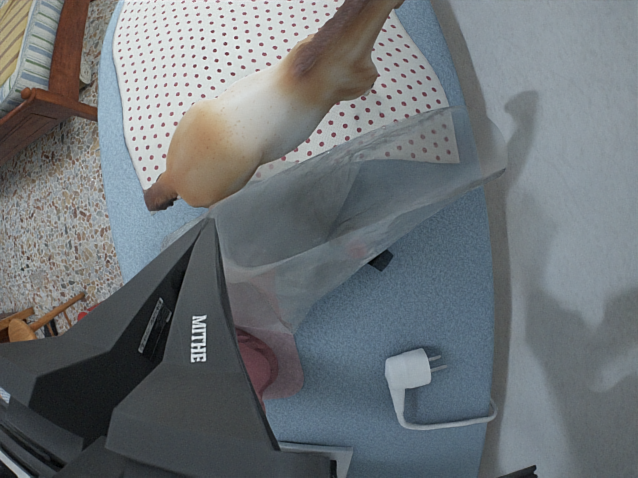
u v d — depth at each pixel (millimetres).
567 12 121
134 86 252
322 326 280
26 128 746
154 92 253
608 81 114
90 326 54
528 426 266
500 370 355
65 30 701
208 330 59
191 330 58
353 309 278
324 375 286
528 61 194
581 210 182
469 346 283
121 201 267
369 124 258
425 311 278
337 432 296
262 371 246
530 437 257
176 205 267
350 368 285
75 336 51
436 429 296
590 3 93
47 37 632
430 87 252
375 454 300
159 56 249
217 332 58
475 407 293
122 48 245
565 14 124
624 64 92
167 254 80
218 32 246
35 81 642
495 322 368
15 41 507
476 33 255
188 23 244
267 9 244
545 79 182
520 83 219
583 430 160
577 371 189
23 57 541
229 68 252
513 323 318
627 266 133
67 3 655
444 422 288
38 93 612
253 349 263
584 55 127
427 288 276
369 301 277
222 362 52
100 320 56
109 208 268
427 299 277
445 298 277
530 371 276
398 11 244
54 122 848
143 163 260
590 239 175
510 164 278
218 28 246
